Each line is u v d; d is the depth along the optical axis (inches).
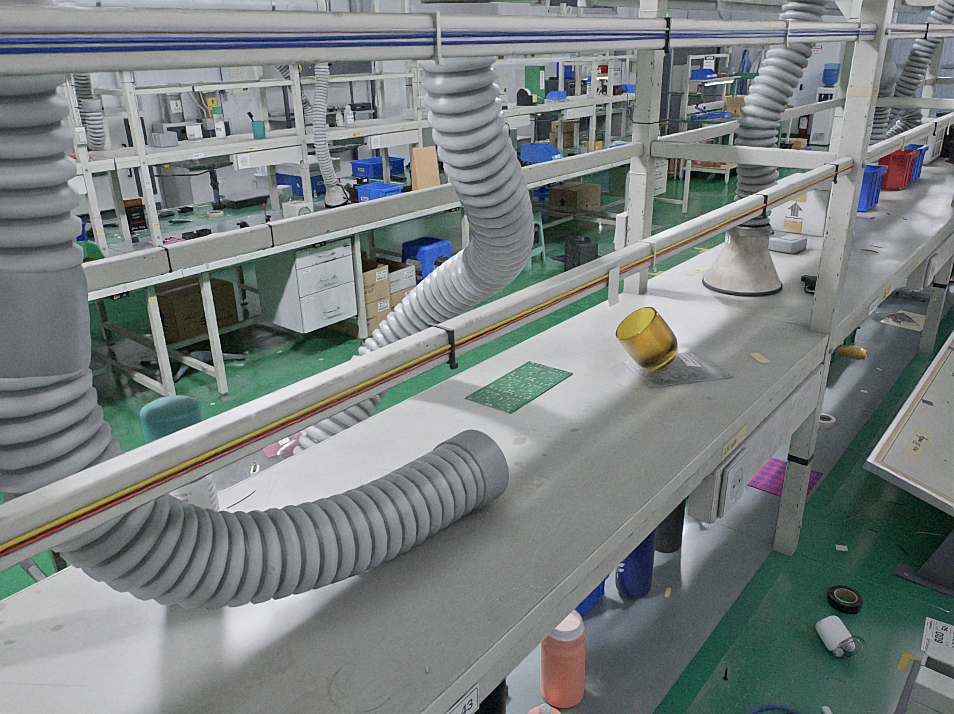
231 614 28.97
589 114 279.10
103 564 22.22
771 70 57.92
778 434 50.31
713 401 45.15
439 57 18.38
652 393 46.33
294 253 170.28
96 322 213.36
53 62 12.03
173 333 195.01
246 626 28.36
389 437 41.77
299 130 182.87
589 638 54.65
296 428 17.83
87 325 20.26
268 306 184.10
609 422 42.92
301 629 28.16
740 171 61.52
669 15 550.86
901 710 47.70
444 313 45.63
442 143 32.05
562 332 56.30
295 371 178.62
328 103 333.32
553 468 38.42
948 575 58.19
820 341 53.65
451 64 29.74
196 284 201.31
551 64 455.18
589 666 52.21
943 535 64.95
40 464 20.10
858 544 64.08
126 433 151.37
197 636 27.92
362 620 28.54
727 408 44.27
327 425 45.42
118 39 12.62
